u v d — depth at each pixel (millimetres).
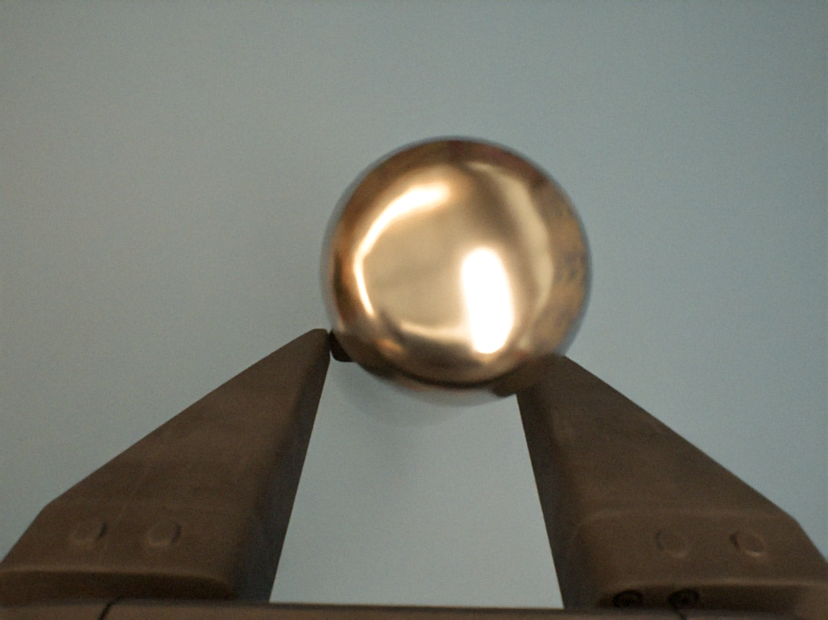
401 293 68
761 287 348
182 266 325
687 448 98
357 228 71
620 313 338
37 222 324
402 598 302
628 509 83
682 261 347
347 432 315
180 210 331
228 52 351
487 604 304
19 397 306
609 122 360
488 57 363
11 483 298
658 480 89
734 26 380
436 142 75
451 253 68
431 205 70
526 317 69
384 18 362
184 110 342
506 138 353
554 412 109
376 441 315
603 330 336
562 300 70
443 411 142
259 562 85
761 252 352
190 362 316
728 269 348
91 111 338
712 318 342
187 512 82
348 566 303
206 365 316
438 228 69
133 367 313
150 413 310
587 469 92
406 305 68
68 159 332
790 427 333
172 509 82
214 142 340
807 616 75
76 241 323
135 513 81
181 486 87
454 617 62
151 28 350
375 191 72
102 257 323
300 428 113
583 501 86
